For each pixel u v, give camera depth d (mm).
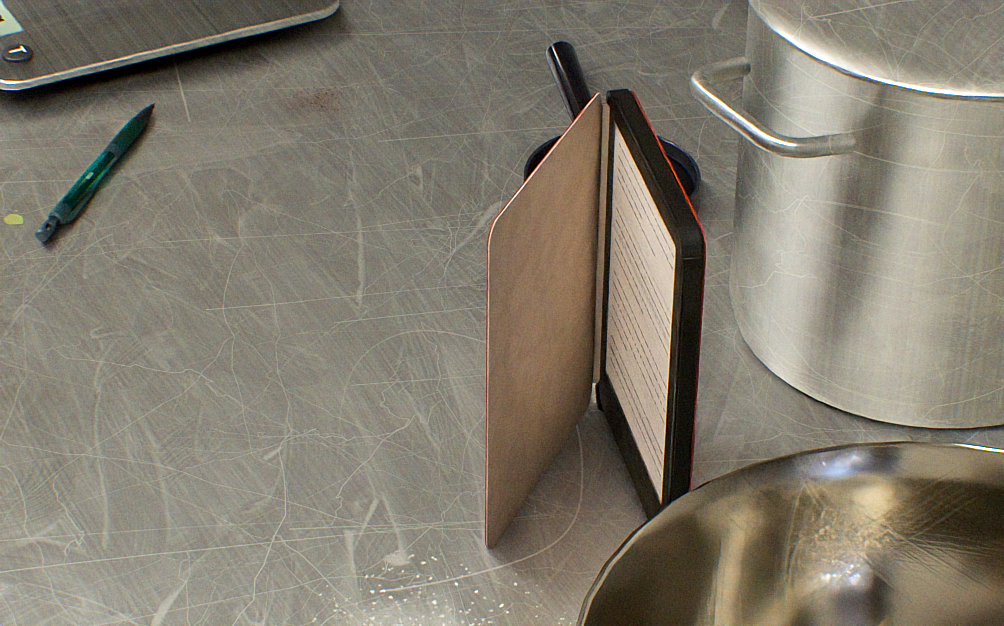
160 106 1517
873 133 1195
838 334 1265
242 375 1310
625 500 1235
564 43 1545
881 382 1268
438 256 1397
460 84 1541
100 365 1315
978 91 1164
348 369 1315
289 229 1416
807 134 1221
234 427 1276
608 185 1218
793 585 1103
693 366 1134
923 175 1197
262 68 1553
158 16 1565
